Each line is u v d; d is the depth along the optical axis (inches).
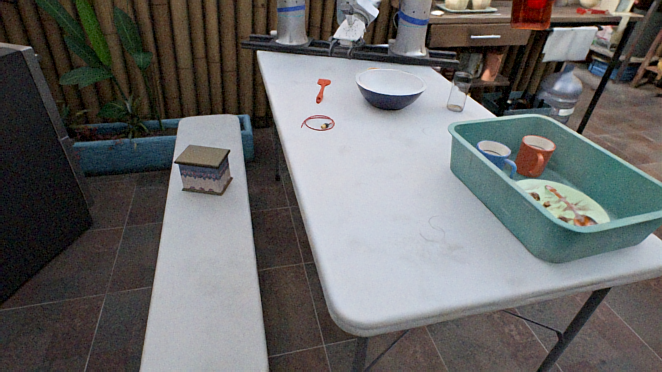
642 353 54.97
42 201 59.58
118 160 82.54
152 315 36.87
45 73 83.61
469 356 53.33
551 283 27.33
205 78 92.89
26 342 51.93
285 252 67.82
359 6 57.40
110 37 82.68
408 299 25.57
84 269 62.59
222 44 89.67
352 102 51.74
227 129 68.27
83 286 59.84
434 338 55.35
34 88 55.03
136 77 88.80
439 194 35.46
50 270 62.09
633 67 152.53
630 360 53.99
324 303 59.39
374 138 43.72
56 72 84.82
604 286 28.93
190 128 67.92
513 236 31.20
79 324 54.49
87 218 69.11
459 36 81.24
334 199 34.09
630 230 28.19
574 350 54.85
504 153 36.63
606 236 27.64
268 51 68.40
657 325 58.99
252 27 89.56
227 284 40.32
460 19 79.39
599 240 27.78
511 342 55.41
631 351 55.15
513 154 41.71
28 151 55.86
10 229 55.34
